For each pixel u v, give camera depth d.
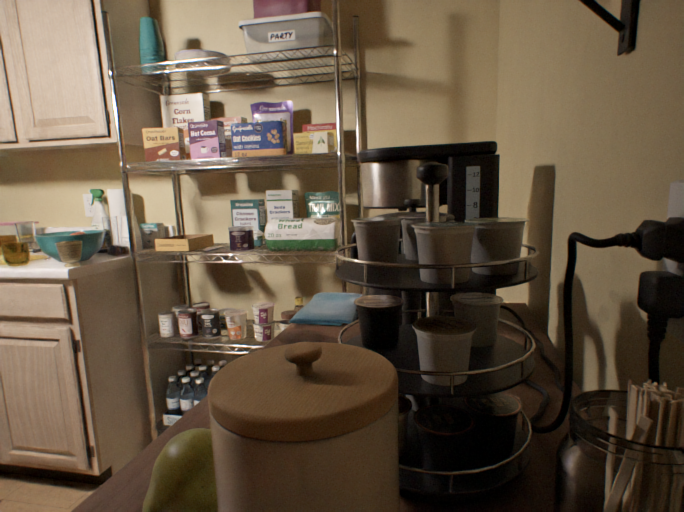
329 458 0.216
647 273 0.324
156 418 2.050
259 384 0.249
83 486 1.829
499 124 1.623
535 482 0.393
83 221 2.265
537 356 0.676
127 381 1.865
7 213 2.362
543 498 0.373
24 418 1.733
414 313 0.527
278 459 0.214
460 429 0.358
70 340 1.621
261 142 1.688
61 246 1.583
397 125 1.834
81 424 1.677
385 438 0.236
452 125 1.786
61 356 1.652
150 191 2.148
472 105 1.757
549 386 0.575
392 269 0.404
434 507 0.366
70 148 2.192
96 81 1.750
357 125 1.842
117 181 2.180
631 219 0.421
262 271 2.088
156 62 1.776
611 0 0.485
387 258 0.420
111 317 1.774
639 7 0.411
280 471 0.214
